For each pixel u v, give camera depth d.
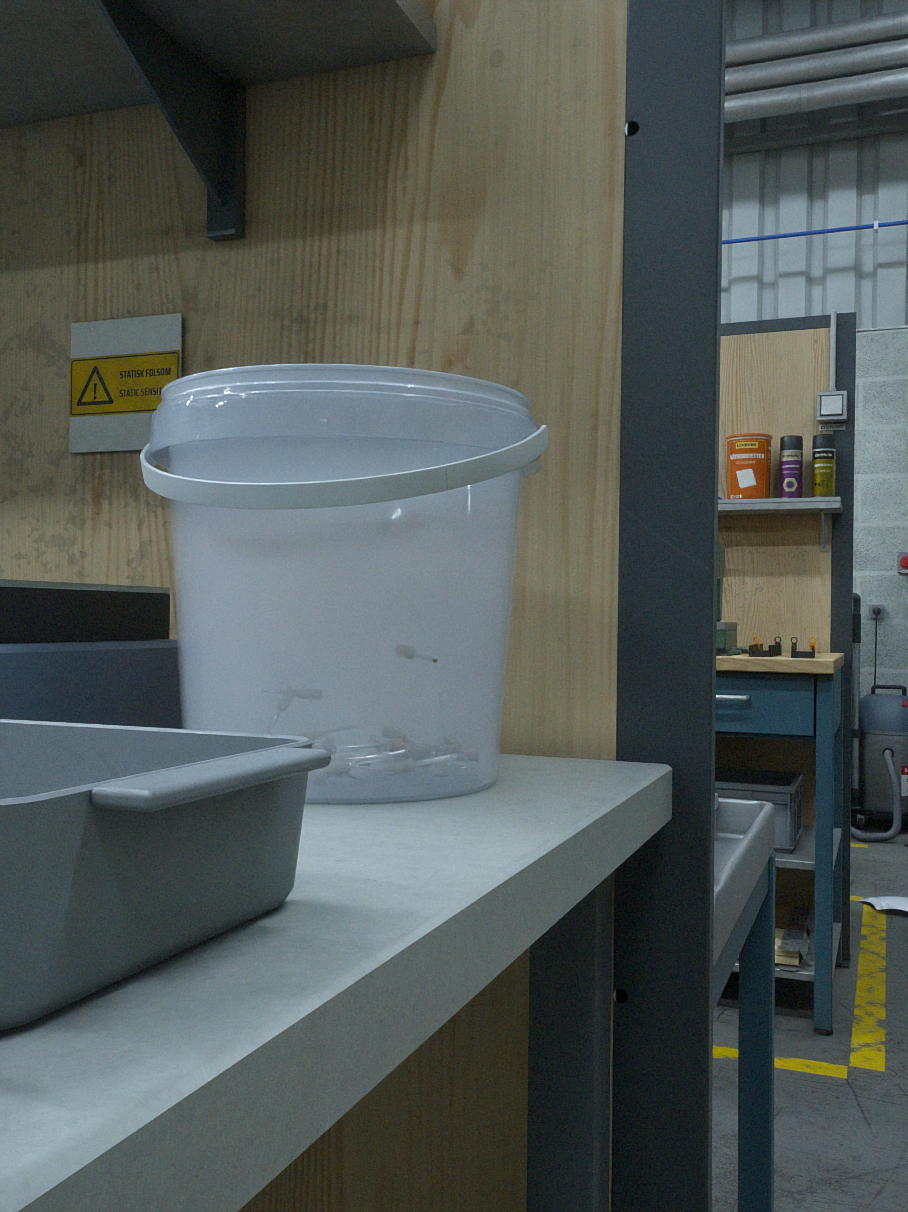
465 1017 0.753
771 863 1.396
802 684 2.744
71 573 0.875
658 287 0.712
